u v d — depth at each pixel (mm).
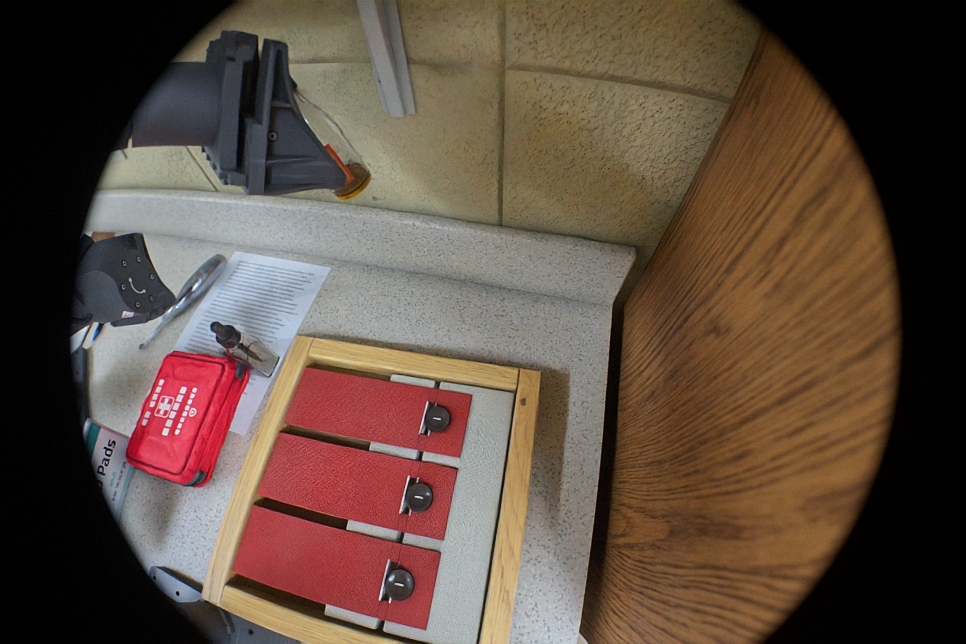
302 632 283
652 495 272
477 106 297
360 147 360
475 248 430
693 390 242
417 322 468
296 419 383
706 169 277
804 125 151
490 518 337
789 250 160
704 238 265
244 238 522
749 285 193
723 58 217
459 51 259
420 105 306
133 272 268
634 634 234
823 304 132
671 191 325
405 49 265
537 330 458
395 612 297
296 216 450
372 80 293
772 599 119
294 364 410
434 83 286
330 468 358
